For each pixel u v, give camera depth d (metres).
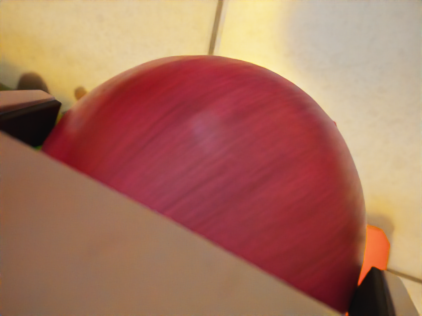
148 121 0.076
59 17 0.291
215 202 0.071
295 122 0.081
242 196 0.071
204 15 0.265
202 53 0.274
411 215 0.274
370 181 0.274
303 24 0.252
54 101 0.101
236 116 0.077
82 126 0.082
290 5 0.251
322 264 0.078
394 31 0.242
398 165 0.266
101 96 0.086
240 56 0.268
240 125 0.076
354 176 0.089
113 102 0.082
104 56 0.292
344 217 0.081
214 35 0.268
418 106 0.252
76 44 0.294
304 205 0.075
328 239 0.078
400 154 0.263
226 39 0.267
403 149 0.262
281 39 0.258
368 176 0.273
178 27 0.272
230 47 0.268
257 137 0.075
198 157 0.072
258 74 0.087
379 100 0.256
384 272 0.093
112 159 0.075
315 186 0.077
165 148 0.073
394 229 0.280
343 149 0.088
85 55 0.295
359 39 0.248
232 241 0.070
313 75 0.261
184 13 0.268
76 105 0.092
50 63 0.304
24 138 0.095
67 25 0.291
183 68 0.085
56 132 0.089
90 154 0.077
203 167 0.072
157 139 0.074
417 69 0.245
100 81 0.299
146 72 0.087
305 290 0.077
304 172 0.076
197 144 0.073
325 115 0.092
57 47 0.299
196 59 0.089
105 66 0.294
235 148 0.073
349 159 0.090
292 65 0.262
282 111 0.081
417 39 0.241
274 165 0.074
